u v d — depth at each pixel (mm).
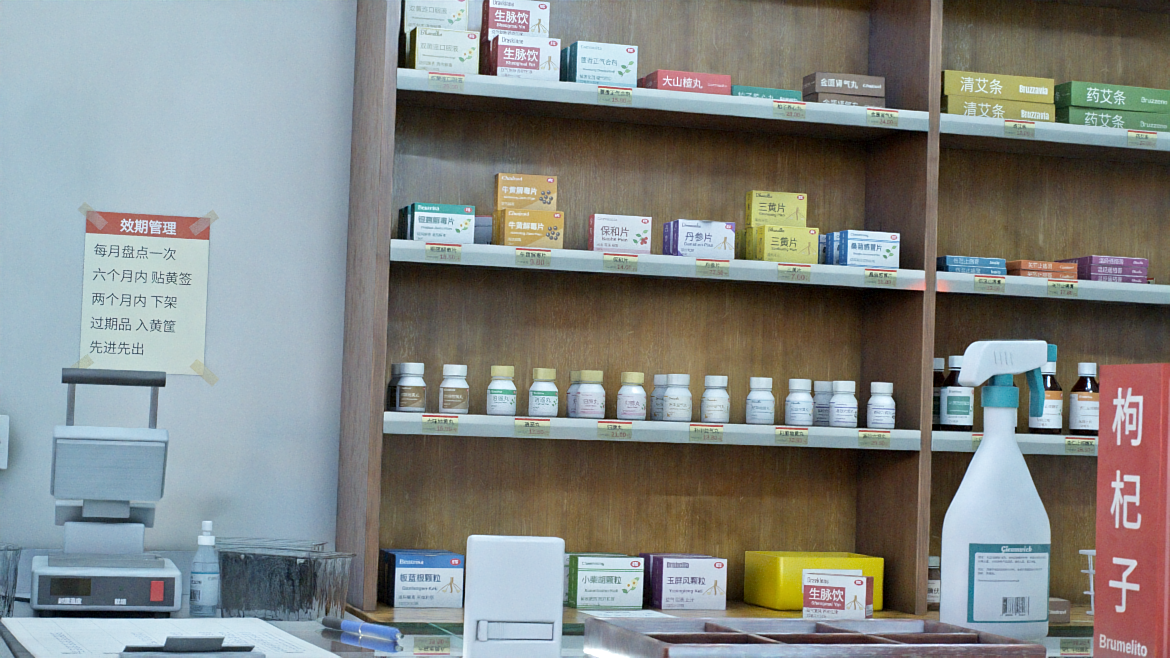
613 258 3346
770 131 3677
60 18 3378
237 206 3448
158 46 3421
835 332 3731
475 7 3563
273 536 3444
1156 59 3941
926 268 3508
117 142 3396
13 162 3348
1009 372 1864
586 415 3354
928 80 3526
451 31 3308
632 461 3613
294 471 3458
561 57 3454
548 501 3567
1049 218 3863
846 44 3759
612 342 3611
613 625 1574
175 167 3422
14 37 3356
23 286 3345
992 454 1851
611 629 1568
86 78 3386
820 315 3724
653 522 3619
